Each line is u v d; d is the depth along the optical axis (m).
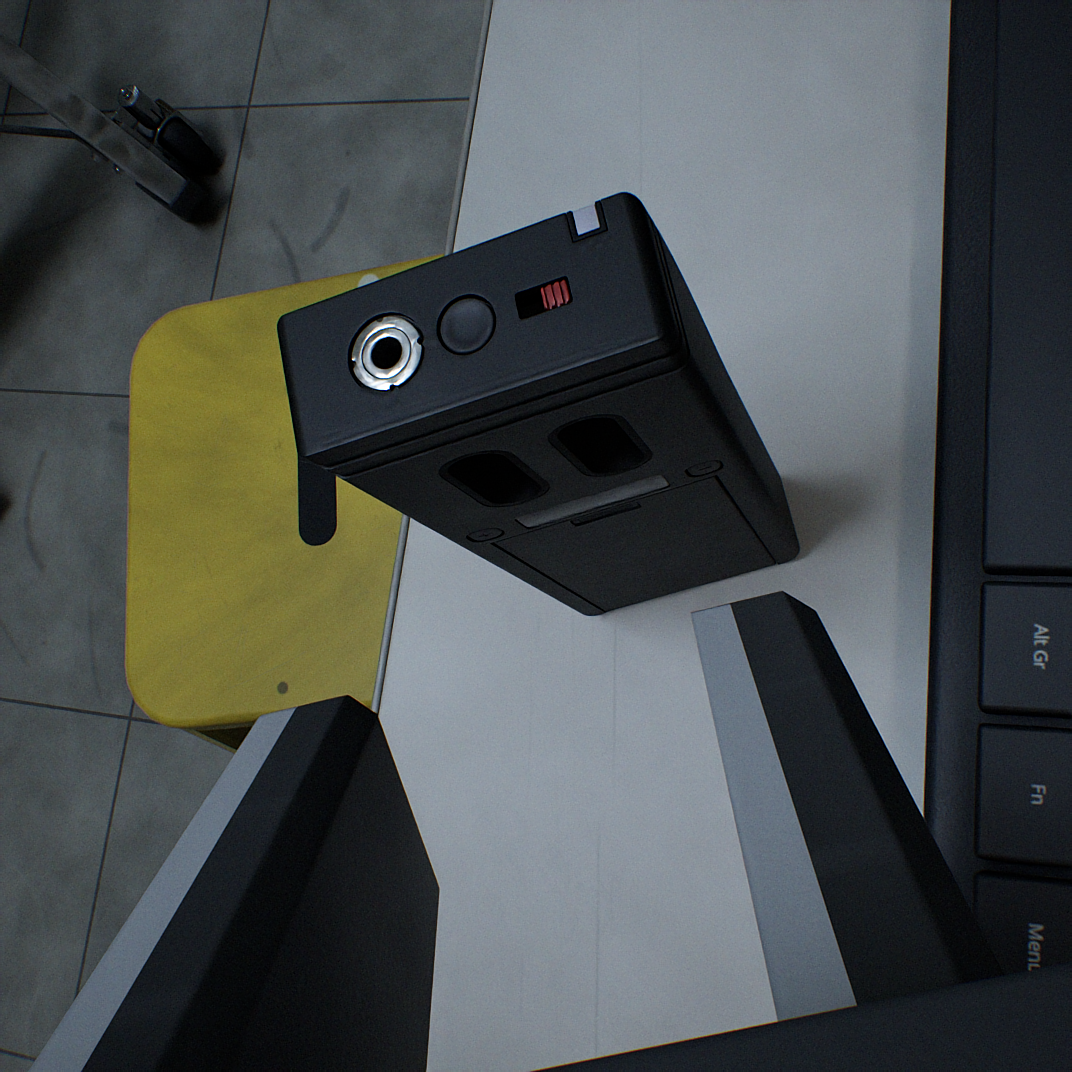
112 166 1.423
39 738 1.297
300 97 1.363
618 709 0.250
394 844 0.093
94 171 1.429
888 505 0.242
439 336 0.141
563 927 0.244
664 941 0.238
